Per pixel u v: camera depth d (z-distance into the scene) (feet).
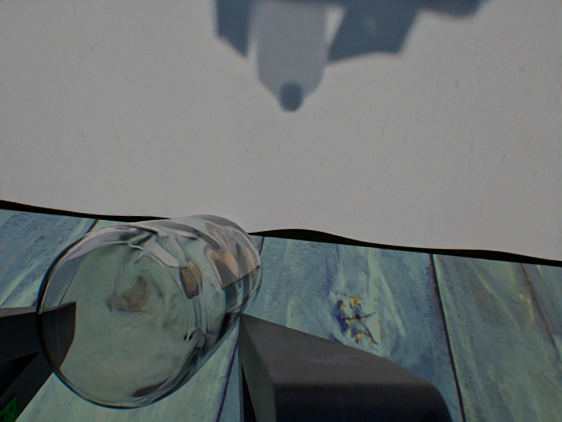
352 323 1.046
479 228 1.209
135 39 1.022
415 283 1.149
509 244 1.230
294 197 1.245
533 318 1.065
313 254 1.229
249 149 1.133
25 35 1.043
